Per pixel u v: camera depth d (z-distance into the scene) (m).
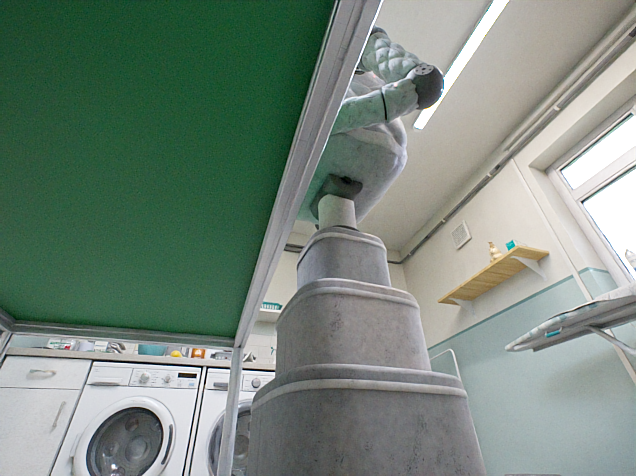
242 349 1.338
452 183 2.991
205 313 1.142
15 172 0.593
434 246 3.260
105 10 0.387
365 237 0.720
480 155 2.724
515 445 2.094
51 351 1.776
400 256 3.875
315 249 0.690
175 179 0.613
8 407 1.614
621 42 1.829
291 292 3.147
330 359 0.498
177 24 0.400
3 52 0.425
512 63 2.102
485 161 2.757
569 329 1.534
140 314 1.141
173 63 0.438
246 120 0.511
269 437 0.464
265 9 0.388
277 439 0.438
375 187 0.887
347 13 0.354
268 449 0.457
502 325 2.331
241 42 0.417
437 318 3.037
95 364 1.817
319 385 0.434
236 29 0.405
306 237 3.590
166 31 0.406
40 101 0.480
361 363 0.504
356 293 0.572
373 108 0.702
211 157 0.571
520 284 2.243
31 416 1.621
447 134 2.545
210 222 0.722
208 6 0.385
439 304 3.042
